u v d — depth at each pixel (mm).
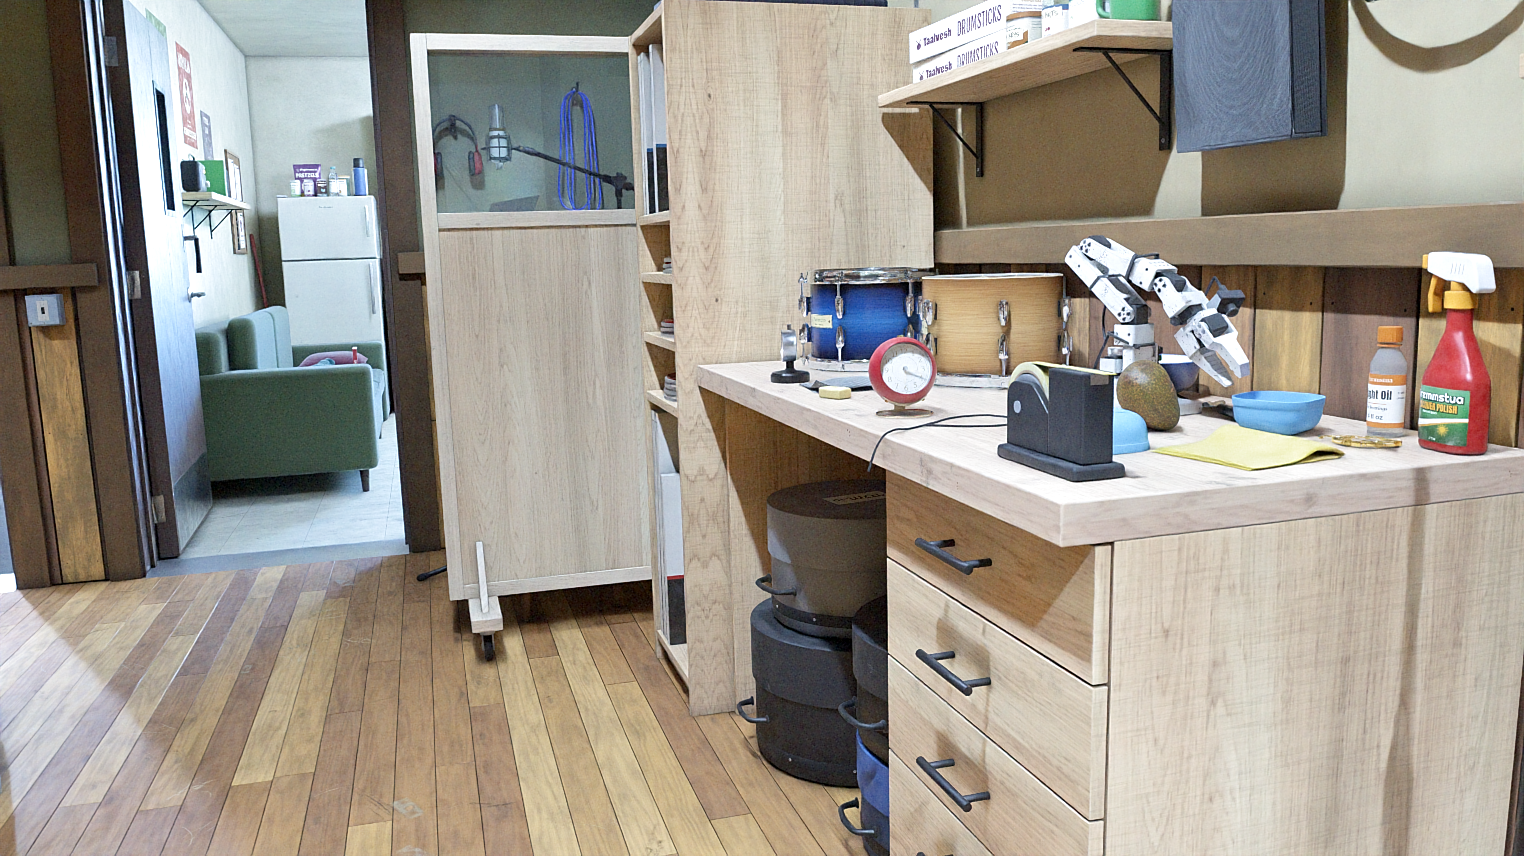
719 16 2414
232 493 5361
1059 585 1166
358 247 7561
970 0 2480
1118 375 1614
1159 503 1108
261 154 7999
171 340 4317
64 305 3743
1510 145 1267
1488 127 1293
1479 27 1292
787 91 2480
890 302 2226
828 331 2273
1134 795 1150
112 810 2224
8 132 3627
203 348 4996
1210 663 1154
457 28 3979
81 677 2967
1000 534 1282
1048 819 1220
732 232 2489
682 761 2394
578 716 2644
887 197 2580
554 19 4068
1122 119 1980
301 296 7502
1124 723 1133
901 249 2608
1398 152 1419
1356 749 1229
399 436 4192
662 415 2831
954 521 1395
